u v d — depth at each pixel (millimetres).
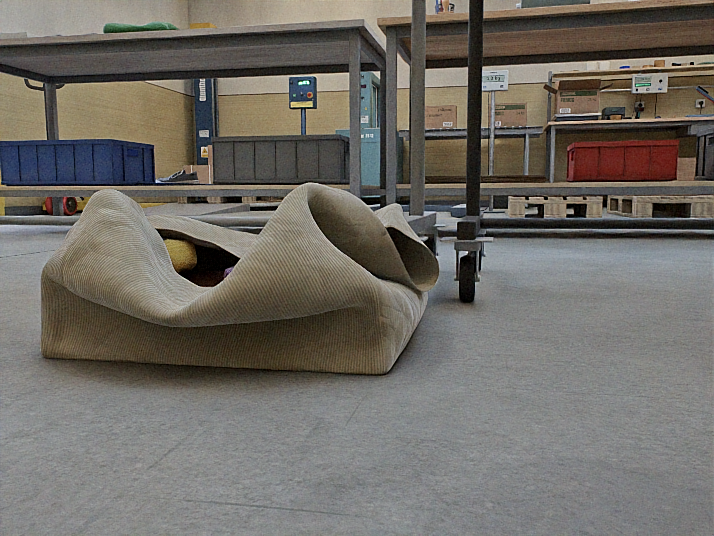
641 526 375
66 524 381
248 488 423
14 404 596
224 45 2767
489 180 2754
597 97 6666
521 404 586
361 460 466
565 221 1266
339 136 2870
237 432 522
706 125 6473
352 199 738
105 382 662
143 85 7255
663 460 466
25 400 607
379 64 3175
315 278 649
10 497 415
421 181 1315
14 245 2399
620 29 2699
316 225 686
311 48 3001
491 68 7582
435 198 7874
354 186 2707
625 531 369
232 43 2759
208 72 3527
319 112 8057
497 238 2630
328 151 2896
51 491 423
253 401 598
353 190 2710
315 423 540
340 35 2661
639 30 2721
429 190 2652
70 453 483
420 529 371
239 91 8242
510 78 7550
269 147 2950
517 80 7537
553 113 7493
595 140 7431
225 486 427
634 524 377
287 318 670
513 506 398
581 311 1035
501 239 2575
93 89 6376
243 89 8228
